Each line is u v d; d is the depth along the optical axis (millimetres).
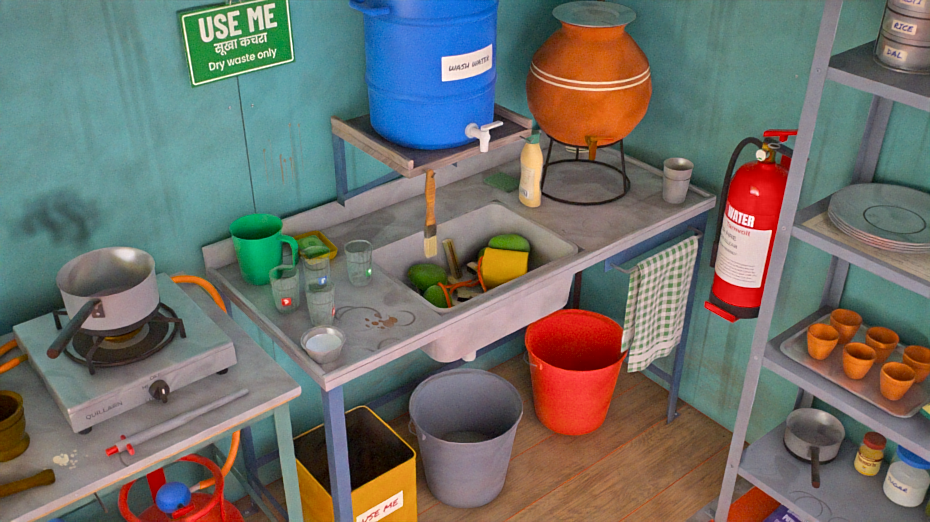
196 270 2065
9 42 1618
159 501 1890
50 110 1712
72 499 1464
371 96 1965
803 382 2011
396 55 1850
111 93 1772
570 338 2767
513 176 2431
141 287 1591
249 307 1903
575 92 2125
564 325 2746
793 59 2110
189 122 1901
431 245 1979
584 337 2757
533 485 2501
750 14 2159
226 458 2167
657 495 2471
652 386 2852
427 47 1824
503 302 1952
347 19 2038
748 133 2277
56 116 1724
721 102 2309
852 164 2083
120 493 1888
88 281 1687
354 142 2019
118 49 1745
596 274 2914
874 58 1740
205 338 1676
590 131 2170
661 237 2250
